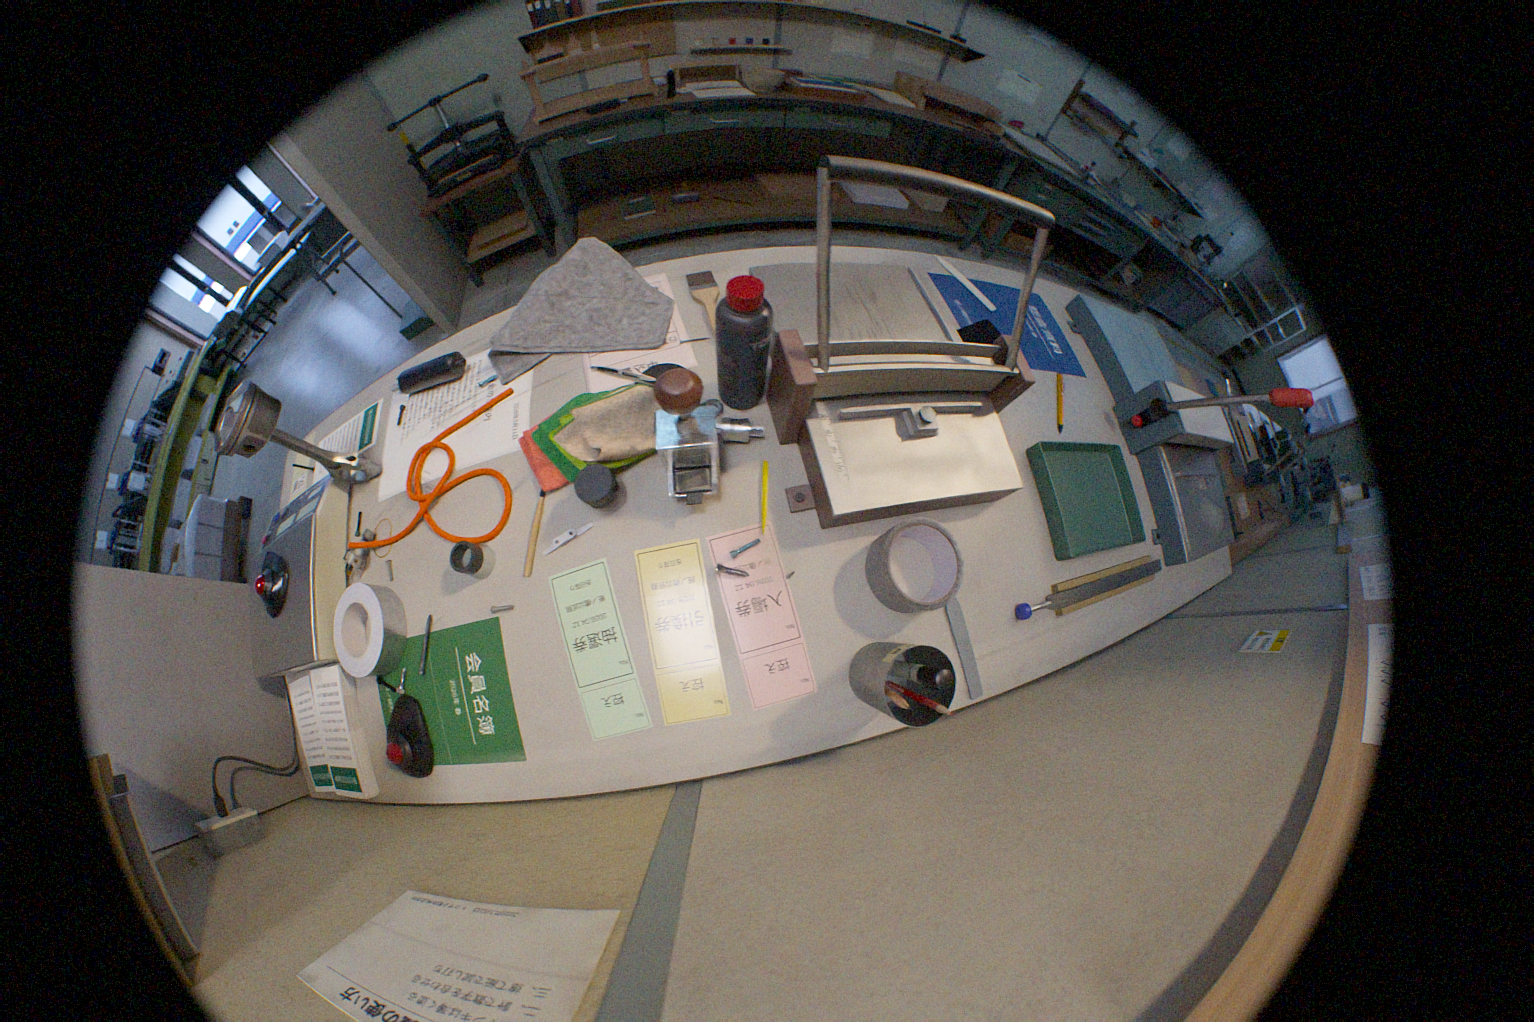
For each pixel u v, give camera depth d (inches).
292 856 8.21
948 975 4.14
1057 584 16.71
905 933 5.59
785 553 17.21
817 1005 4.40
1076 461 17.43
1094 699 12.26
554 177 42.11
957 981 3.93
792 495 17.03
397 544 17.15
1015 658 17.10
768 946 6.26
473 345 17.61
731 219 48.08
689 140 40.65
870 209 47.61
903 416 14.77
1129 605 17.26
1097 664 15.89
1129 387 15.76
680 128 26.56
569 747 16.85
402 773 16.69
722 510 17.27
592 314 16.50
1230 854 2.14
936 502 15.65
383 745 16.73
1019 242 48.86
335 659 15.21
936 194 6.40
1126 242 30.15
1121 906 3.38
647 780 16.83
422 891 8.40
